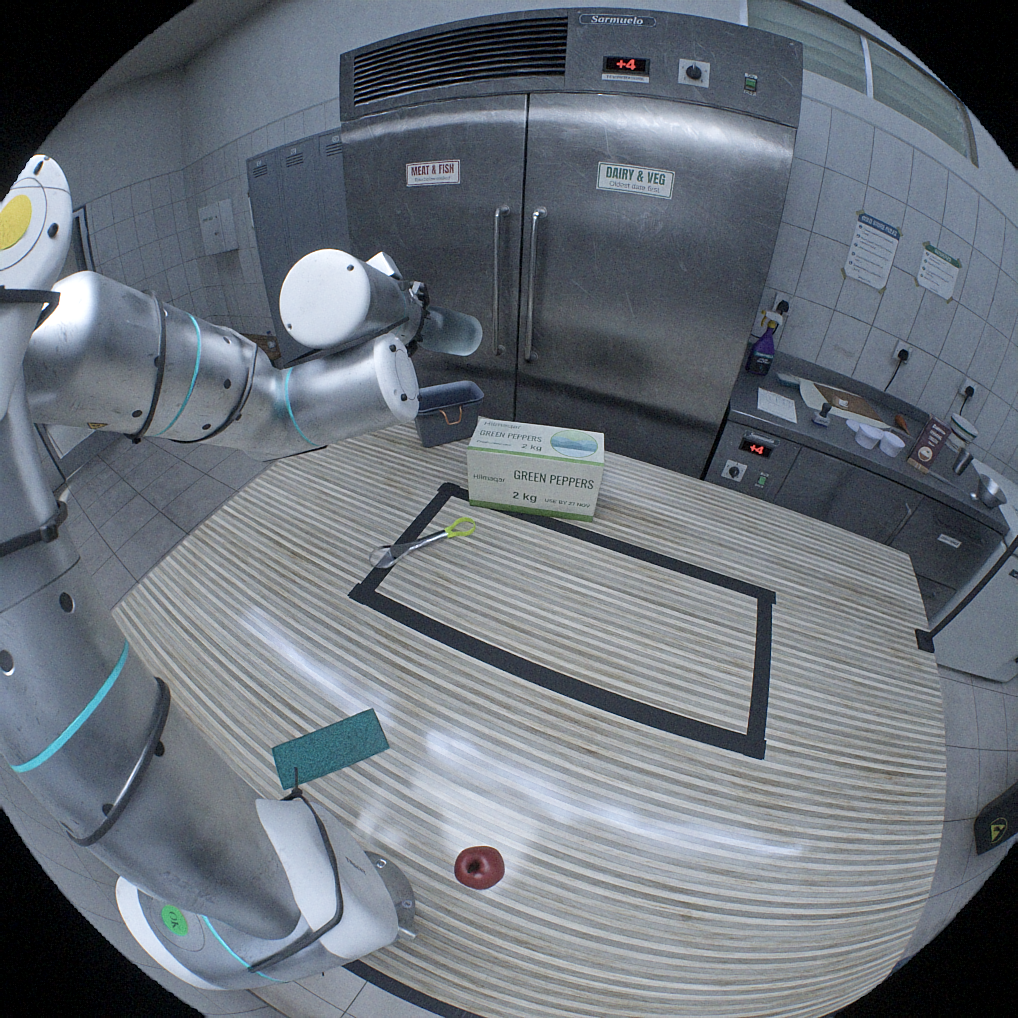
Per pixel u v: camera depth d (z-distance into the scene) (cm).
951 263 90.2
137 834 8.0
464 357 139.7
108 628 11.2
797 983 21.7
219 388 25.9
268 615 72.7
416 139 92.7
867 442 110.2
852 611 77.0
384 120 90.3
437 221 109.7
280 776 50.0
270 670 64.2
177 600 72.1
